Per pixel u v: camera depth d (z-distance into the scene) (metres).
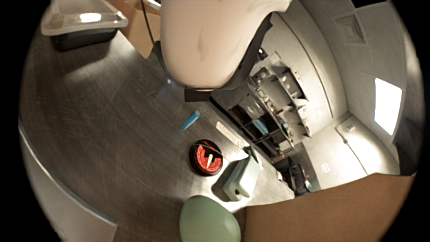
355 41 0.664
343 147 1.620
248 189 0.133
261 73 1.925
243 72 0.056
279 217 0.095
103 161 0.058
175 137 0.140
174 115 0.160
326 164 1.789
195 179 0.123
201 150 0.149
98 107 0.074
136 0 0.260
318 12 0.989
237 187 0.141
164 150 0.117
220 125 0.609
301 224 0.068
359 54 0.738
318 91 2.071
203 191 0.119
